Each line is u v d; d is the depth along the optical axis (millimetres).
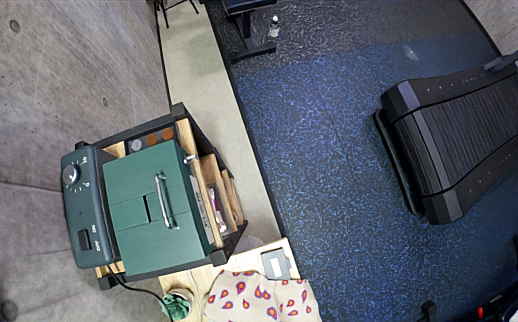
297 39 1608
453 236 1227
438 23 1728
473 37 1715
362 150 1390
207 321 543
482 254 1174
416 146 1083
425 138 1046
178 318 478
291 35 1618
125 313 370
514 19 1281
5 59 233
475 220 1246
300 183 1341
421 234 1243
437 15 1761
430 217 1051
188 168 353
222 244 372
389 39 1633
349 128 1428
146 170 303
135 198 293
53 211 296
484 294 1084
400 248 1226
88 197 299
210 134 1419
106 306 328
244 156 1383
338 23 1661
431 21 1728
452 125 1110
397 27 1676
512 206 1254
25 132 271
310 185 1337
